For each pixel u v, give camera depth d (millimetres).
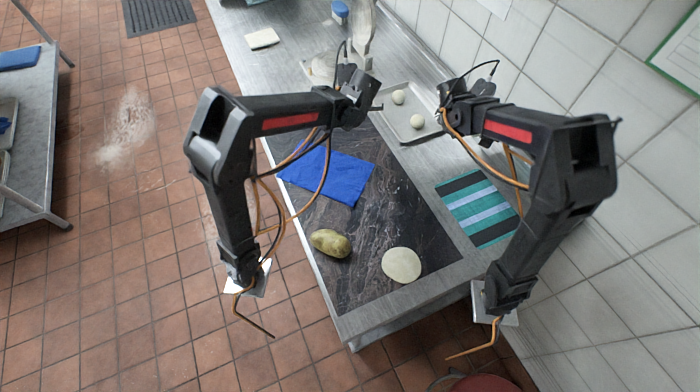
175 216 1784
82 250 1685
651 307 668
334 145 960
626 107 574
